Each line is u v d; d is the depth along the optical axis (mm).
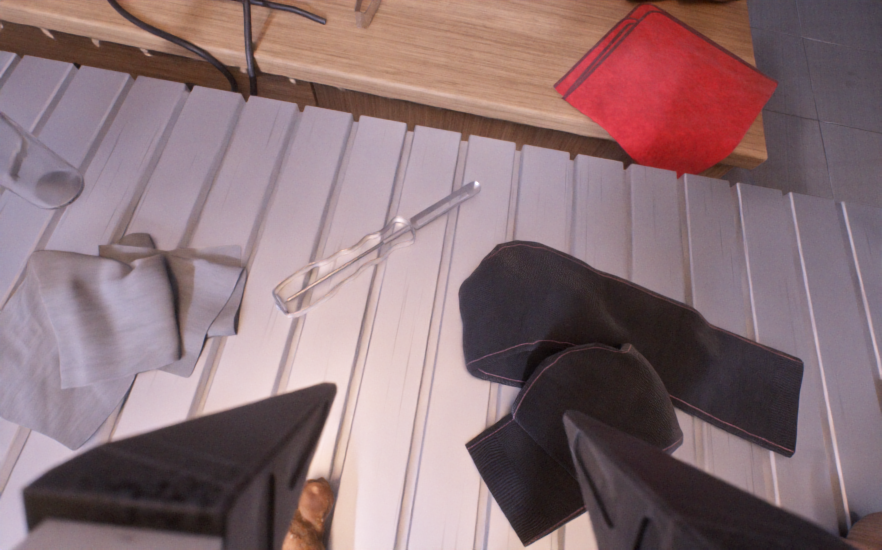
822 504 330
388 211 393
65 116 396
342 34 479
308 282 371
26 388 306
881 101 1644
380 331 349
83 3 464
